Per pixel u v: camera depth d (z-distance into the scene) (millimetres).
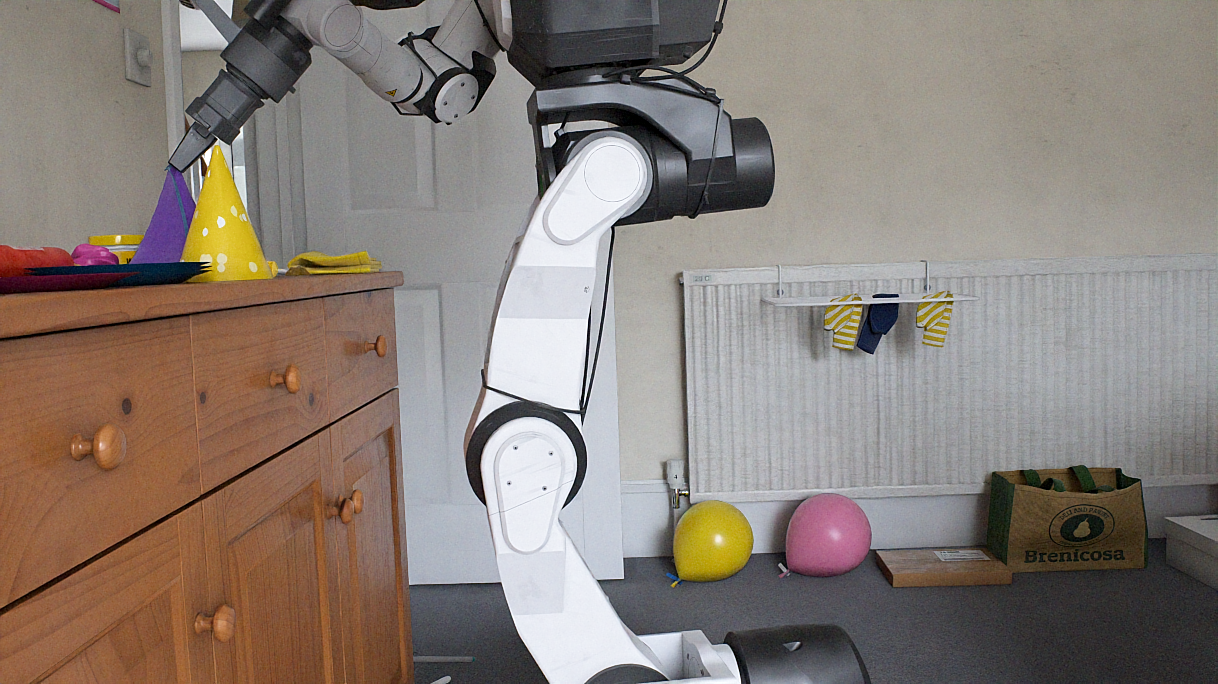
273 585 1195
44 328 709
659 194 1289
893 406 2950
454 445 2808
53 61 1549
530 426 1243
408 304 2786
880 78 2970
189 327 992
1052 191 2986
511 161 2753
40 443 726
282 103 2776
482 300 2783
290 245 2804
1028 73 2963
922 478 2968
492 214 2760
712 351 2947
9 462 688
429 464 2816
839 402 2959
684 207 1318
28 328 688
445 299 2779
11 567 684
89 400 796
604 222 1247
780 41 2967
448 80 1490
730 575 2784
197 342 1005
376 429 1706
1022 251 3000
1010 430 2955
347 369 1542
